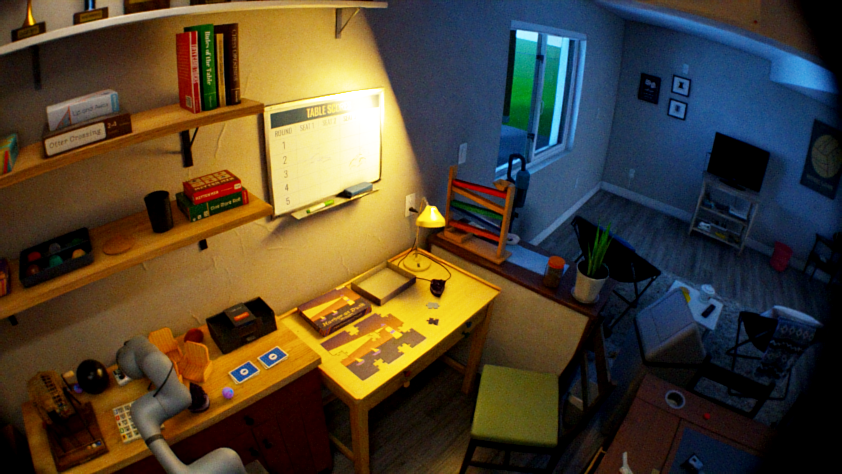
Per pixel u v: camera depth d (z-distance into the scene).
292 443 1.362
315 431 1.445
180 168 1.152
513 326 1.987
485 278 2.032
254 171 1.363
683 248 3.680
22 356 0.823
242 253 1.431
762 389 1.033
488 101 2.307
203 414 1.006
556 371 1.861
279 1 1.048
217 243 1.338
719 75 3.471
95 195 0.957
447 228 2.222
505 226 1.948
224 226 1.053
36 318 0.861
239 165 1.311
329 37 1.394
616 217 4.321
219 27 0.950
